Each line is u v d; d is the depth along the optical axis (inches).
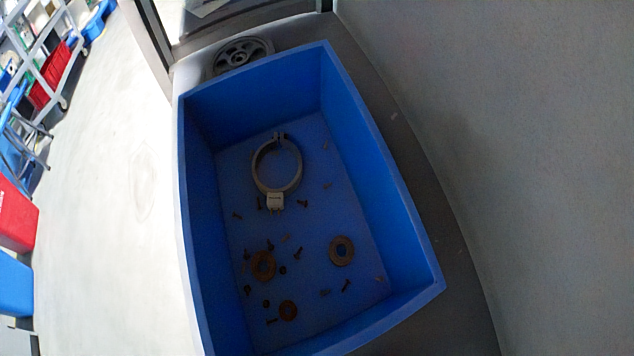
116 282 21.86
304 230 16.82
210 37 30.00
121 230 24.75
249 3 31.01
